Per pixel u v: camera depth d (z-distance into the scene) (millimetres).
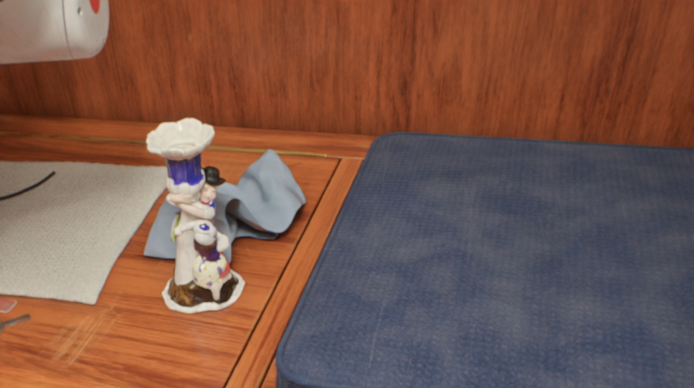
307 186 874
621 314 556
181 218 661
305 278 726
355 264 654
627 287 580
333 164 912
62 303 734
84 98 1094
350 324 587
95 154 1005
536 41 829
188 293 694
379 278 631
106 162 981
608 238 635
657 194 685
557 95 858
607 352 529
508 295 588
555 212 677
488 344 549
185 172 619
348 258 663
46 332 699
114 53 1027
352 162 911
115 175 938
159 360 650
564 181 721
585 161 756
